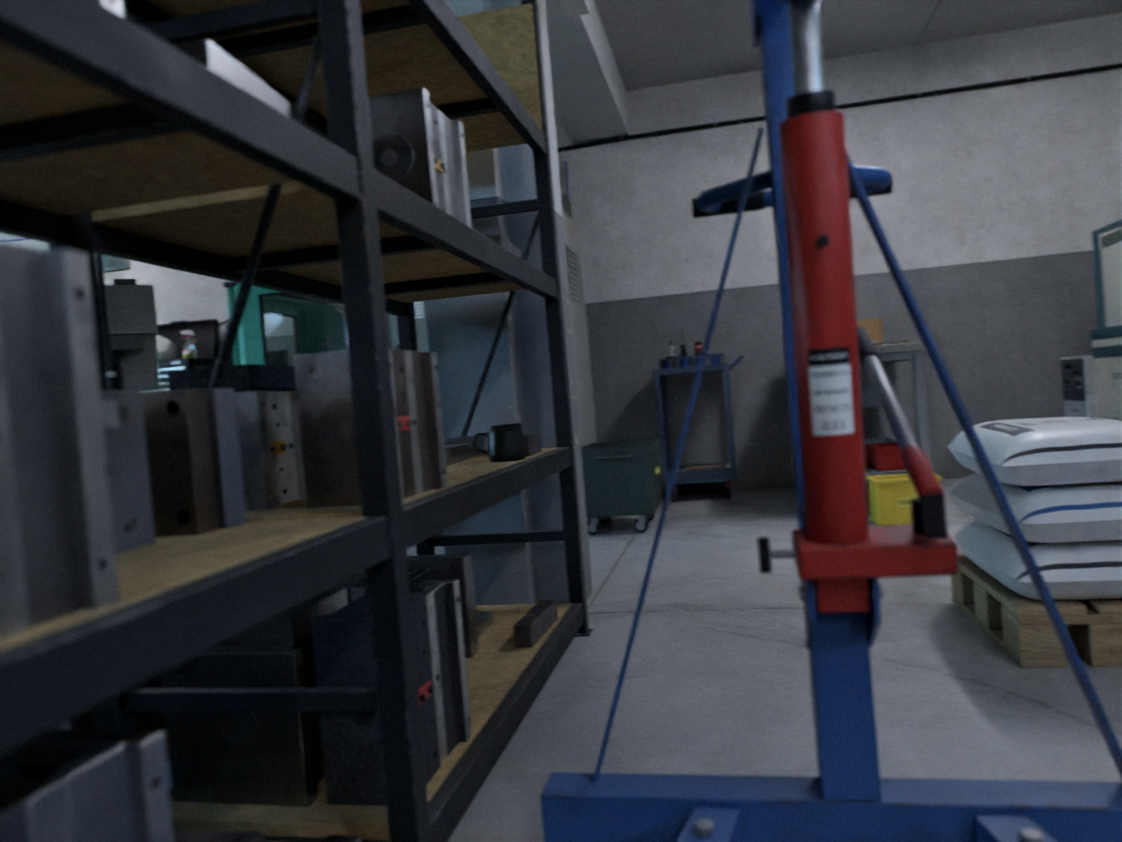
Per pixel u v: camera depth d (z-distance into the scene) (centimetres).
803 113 90.6
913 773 144.1
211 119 80.4
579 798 110.5
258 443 132.7
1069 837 98.1
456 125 171.4
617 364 565.0
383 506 114.0
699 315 552.3
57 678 57.7
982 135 512.2
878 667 197.5
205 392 112.5
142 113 82.1
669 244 554.6
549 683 204.9
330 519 113.8
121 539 97.8
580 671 212.0
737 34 480.9
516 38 240.0
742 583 291.9
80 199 114.8
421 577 182.6
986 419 517.9
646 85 549.2
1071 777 138.3
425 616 137.7
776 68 109.0
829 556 94.4
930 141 518.5
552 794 111.6
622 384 564.8
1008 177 510.1
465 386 259.8
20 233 116.0
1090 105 499.2
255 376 136.4
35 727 55.6
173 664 69.4
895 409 108.1
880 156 525.0
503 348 256.7
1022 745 151.3
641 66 516.6
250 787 131.0
